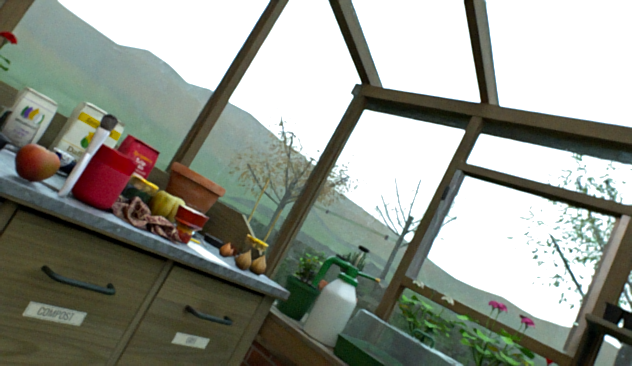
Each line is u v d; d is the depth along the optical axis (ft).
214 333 3.817
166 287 3.321
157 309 3.317
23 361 2.704
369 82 7.551
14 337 2.627
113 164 2.858
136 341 3.260
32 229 2.535
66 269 2.740
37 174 2.459
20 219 2.476
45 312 2.717
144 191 3.651
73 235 2.713
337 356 3.875
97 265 2.879
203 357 3.800
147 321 3.281
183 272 3.397
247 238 4.386
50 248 2.636
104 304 2.991
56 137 3.919
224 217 5.160
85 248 2.790
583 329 4.469
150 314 3.284
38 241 2.576
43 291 2.676
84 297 2.875
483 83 5.962
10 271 2.512
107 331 3.064
